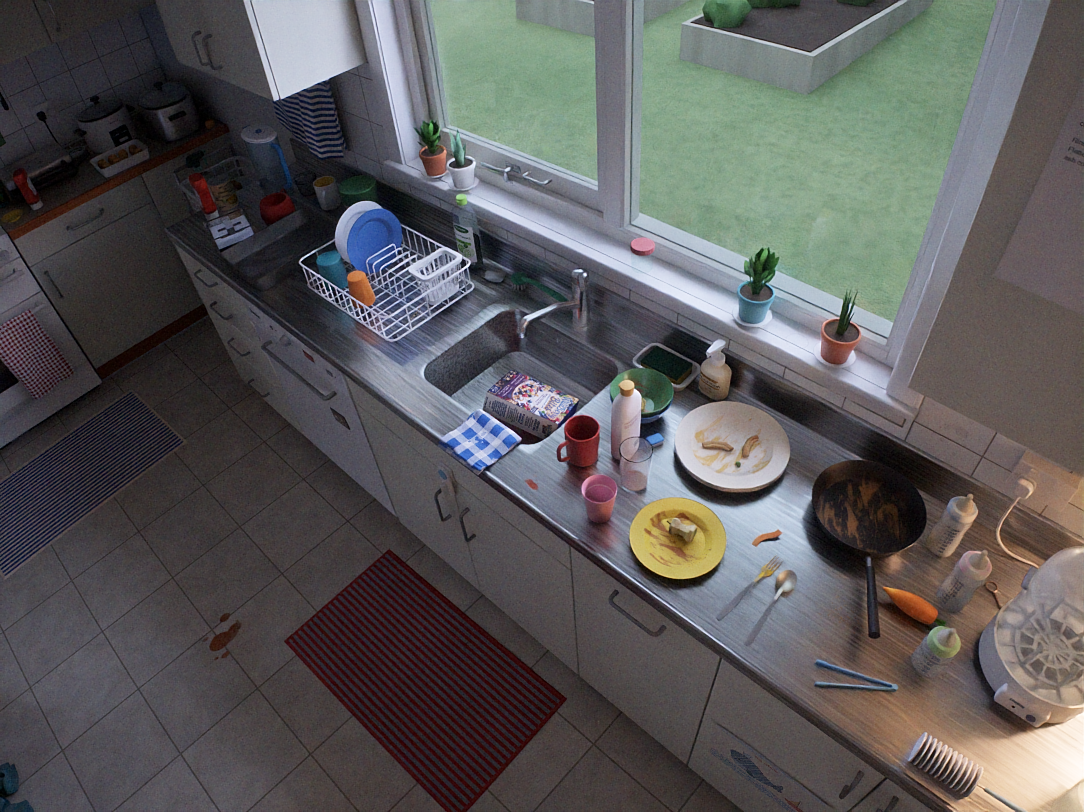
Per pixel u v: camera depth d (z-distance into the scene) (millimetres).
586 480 1506
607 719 2122
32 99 2934
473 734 2112
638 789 1978
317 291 2134
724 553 1464
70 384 3131
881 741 1183
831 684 1250
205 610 2458
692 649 1449
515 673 2236
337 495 2770
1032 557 1394
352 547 2603
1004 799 1074
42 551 2669
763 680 1283
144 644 2377
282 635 2378
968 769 1097
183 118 2967
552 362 2086
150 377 3325
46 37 2608
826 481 1542
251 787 2038
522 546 1794
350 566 2548
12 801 2013
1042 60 668
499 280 2124
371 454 2279
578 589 1698
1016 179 758
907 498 1495
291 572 2546
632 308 1876
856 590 1383
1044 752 1136
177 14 2044
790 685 1266
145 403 3195
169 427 3079
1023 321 848
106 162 2909
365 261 2133
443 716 2155
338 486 2800
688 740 1789
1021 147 734
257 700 2224
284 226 2396
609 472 1626
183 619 2437
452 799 1987
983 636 1259
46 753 2120
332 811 1983
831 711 1227
